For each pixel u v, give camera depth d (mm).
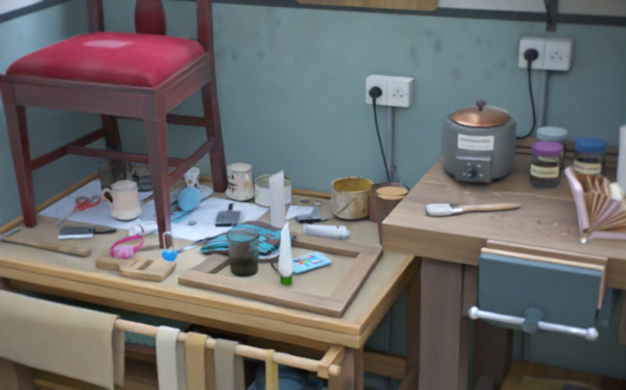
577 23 2463
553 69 2489
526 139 2585
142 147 3155
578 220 2111
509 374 2755
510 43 2549
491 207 2163
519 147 2526
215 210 2839
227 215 2773
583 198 2000
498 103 2619
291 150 2931
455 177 2302
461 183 2323
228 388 2314
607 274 1966
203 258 2562
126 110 2497
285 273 2387
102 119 3007
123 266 2489
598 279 1895
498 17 2538
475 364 2794
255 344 3155
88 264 2553
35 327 2484
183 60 2630
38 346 2500
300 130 2894
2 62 2722
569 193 2246
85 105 2540
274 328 2289
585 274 1902
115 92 2491
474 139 2276
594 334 1901
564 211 2156
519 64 2519
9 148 2794
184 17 2920
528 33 2521
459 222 2121
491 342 2748
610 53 2457
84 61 2537
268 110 2915
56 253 2620
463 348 2254
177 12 2924
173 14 2932
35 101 2597
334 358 2216
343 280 2379
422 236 2106
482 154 2286
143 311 2518
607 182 2082
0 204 2792
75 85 2528
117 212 2775
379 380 3097
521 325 1997
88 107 2539
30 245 2671
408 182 2810
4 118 2759
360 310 2284
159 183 2544
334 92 2805
